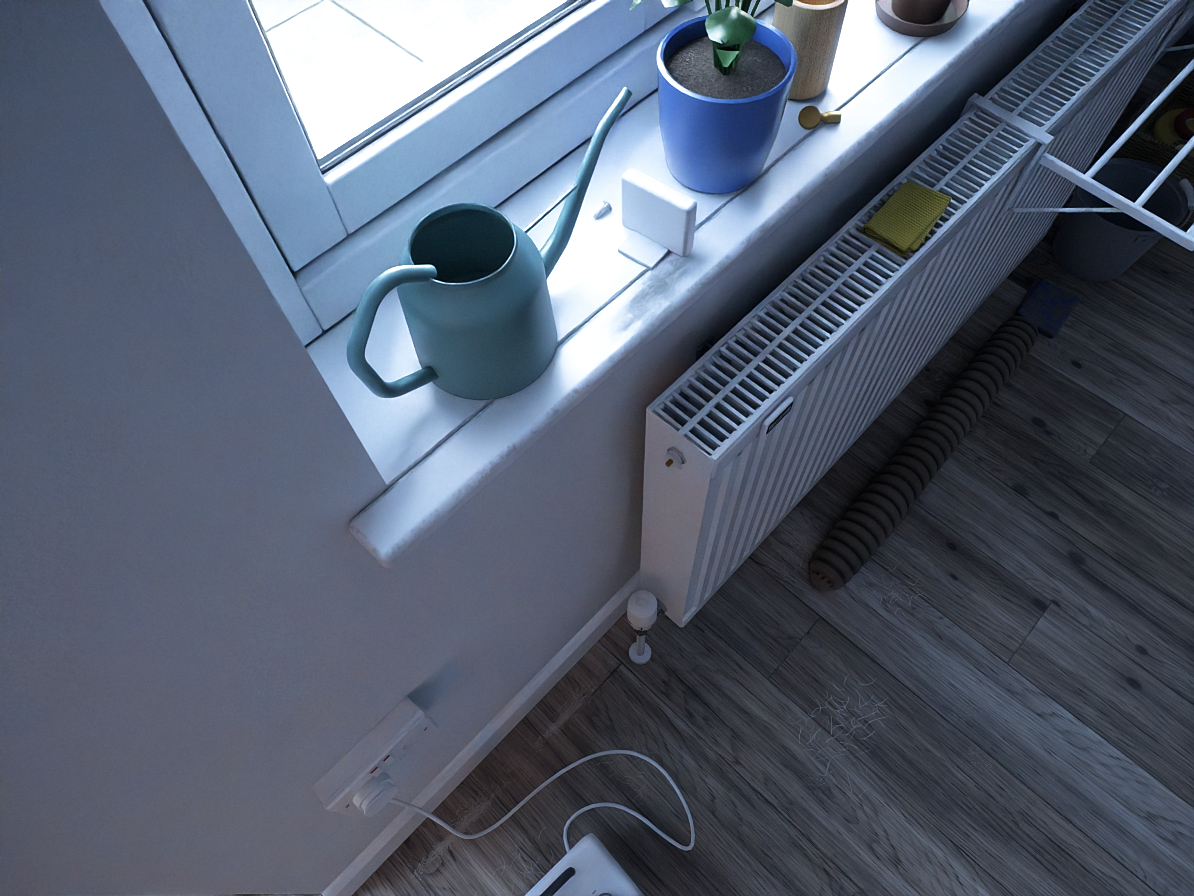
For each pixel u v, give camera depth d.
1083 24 1.156
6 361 0.351
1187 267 1.892
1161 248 1.921
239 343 0.442
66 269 0.345
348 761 0.936
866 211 0.985
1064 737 1.397
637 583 1.458
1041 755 1.384
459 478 0.645
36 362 0.361
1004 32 1.109
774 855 1.319
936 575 1.542
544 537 0.988
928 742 1.398
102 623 0.498
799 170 0.803
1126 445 1.669
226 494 0.509
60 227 0.333
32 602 0.446
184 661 0.587
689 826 1.342
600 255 0.755
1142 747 1.387
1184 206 1.739
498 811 1.359
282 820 0.921
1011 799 1.352
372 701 0.902
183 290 0.395
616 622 1.511
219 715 0.672
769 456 1.017
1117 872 1.297
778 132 0.830
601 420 0.893
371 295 0.549
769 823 1.342
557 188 0.798
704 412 0.852
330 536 0.629
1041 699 1.429
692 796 1.364
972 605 1.513
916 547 1.571
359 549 0.674
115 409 0.408
